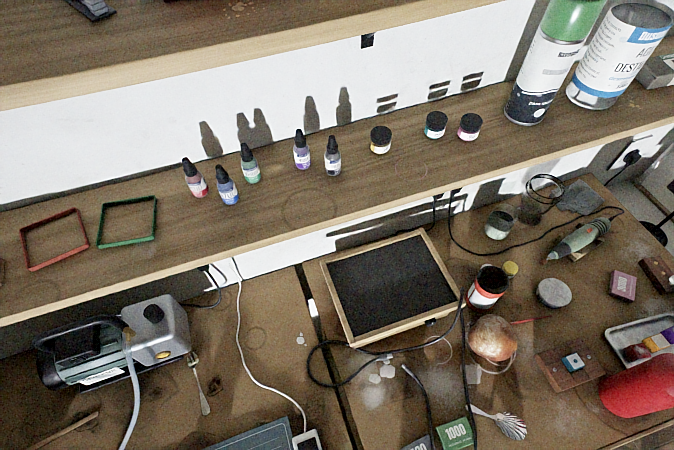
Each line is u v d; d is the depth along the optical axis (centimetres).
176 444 82.8
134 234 58.9
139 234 58.9
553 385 86.4
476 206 114.1
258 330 95.5
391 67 64.9
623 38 60.7
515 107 68.0
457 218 112.0
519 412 84.5
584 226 104.3
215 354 92.6
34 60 32.3
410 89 70.0
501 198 115.3
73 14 36.0
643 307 96.6
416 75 68.0
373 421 84.0
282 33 34.2
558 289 96.6
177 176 65.0
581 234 102.1
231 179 59.1
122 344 80.7
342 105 67.7
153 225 58.9
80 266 56.2
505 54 71.1
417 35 61.7
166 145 62.4
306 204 61.2
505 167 64.4
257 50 34.6
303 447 79.4
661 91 73.1
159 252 57.1
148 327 82.1
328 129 70.3
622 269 102.2
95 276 55.2
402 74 66.8
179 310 89.3
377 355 91.5
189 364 91.2
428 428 83.1
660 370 70.5
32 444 83.8
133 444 83.1
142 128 58.7
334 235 100.7
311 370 90.0
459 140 67.9
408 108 72.8
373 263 93.6
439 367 89.7
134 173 64.6
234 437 82.8
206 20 35.2
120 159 61.7
